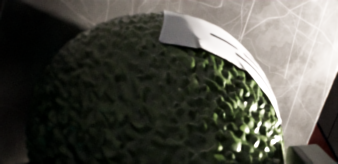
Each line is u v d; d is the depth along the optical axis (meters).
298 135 0.204
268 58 0.185
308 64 0.194
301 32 0.187
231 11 0.171
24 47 0.145
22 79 0.148
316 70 0.197
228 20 0.172
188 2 0.163
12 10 0.140
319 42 0.193
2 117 0.149
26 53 0.146
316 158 0.101
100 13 0.151
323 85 0.201
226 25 0.172
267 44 0.182
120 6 0.153
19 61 0.146
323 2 0.187
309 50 0.192
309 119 0.204
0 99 0.147
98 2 0.150
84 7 0.149
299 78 0.194
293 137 0.203
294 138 0.204
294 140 0.204
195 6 0.165
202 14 0.167
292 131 0.202
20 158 0.155
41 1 0.143
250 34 0.178
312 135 0.666
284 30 0.184
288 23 0.183
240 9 0.172
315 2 0.186
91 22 0.151
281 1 0.179
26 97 0.150
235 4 0.171
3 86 0.146
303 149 0.107
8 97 0.148
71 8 0.147
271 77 0.188
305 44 0.190
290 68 0.191
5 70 0.145
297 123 0.202
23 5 0.141
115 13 0.153
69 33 0.149
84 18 0.150
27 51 0.146
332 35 0.195
